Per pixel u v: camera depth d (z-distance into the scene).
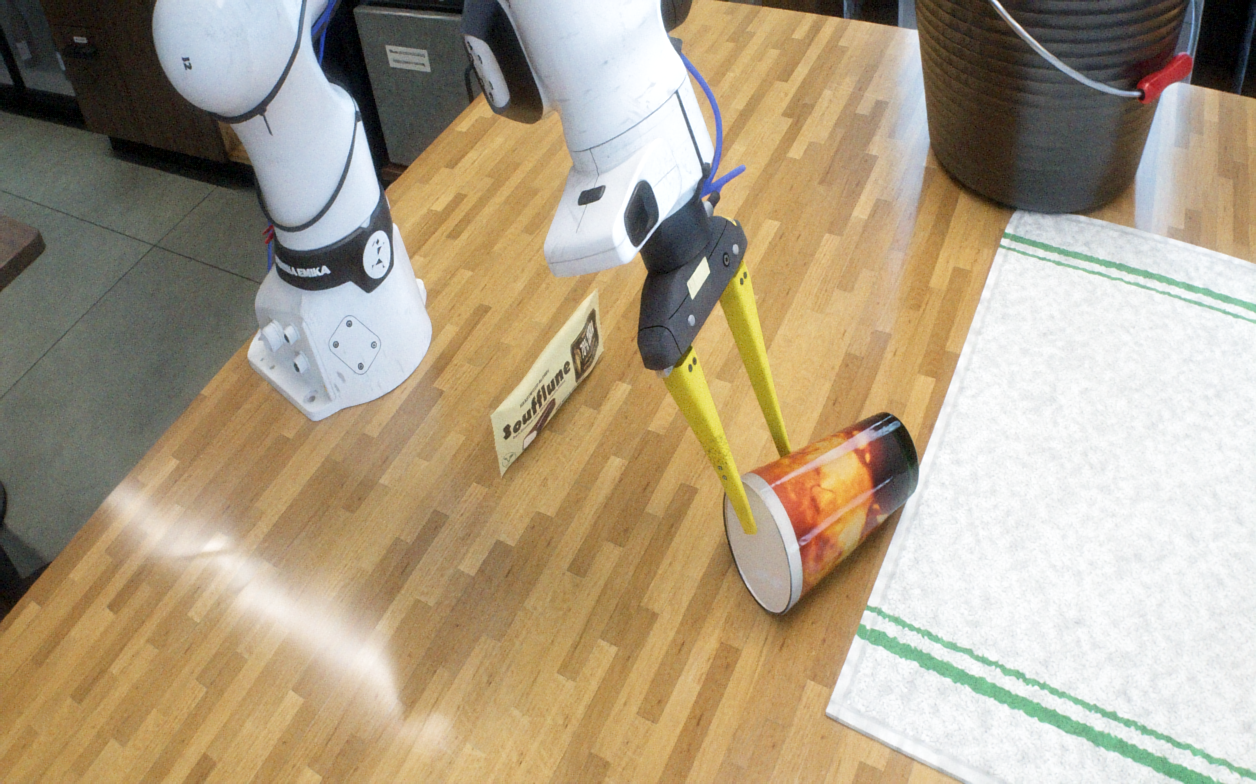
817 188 1.058
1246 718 0.578
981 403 0.806
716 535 0.767
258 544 0.837
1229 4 1.914
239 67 0.696
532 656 0.719
